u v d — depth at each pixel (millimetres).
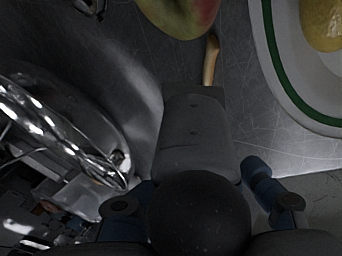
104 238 73
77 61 221
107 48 191
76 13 173
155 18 110
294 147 206
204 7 102
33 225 4340
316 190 1277
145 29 161
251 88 169
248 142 225
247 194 1051
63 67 238
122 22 164
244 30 136
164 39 162
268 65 136
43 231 4492
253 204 1120
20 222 4168
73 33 192
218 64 163
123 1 150
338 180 1127
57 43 210
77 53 211
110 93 245
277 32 120
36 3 180
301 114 158
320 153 199
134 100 239
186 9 104
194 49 160
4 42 241
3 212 3950
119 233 75
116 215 81
